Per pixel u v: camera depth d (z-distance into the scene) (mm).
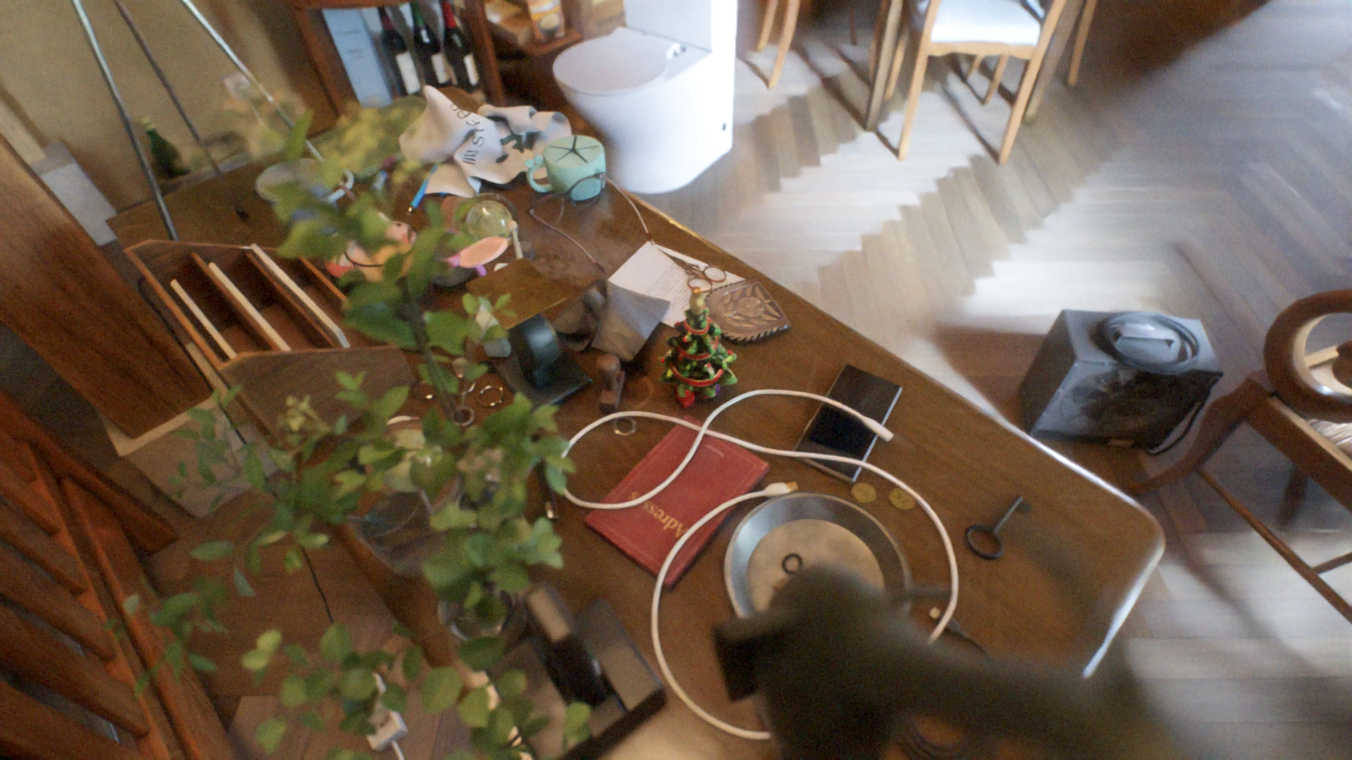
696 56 2148
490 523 457
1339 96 2780
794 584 289
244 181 1068
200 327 821
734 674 395
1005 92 2810
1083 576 116
